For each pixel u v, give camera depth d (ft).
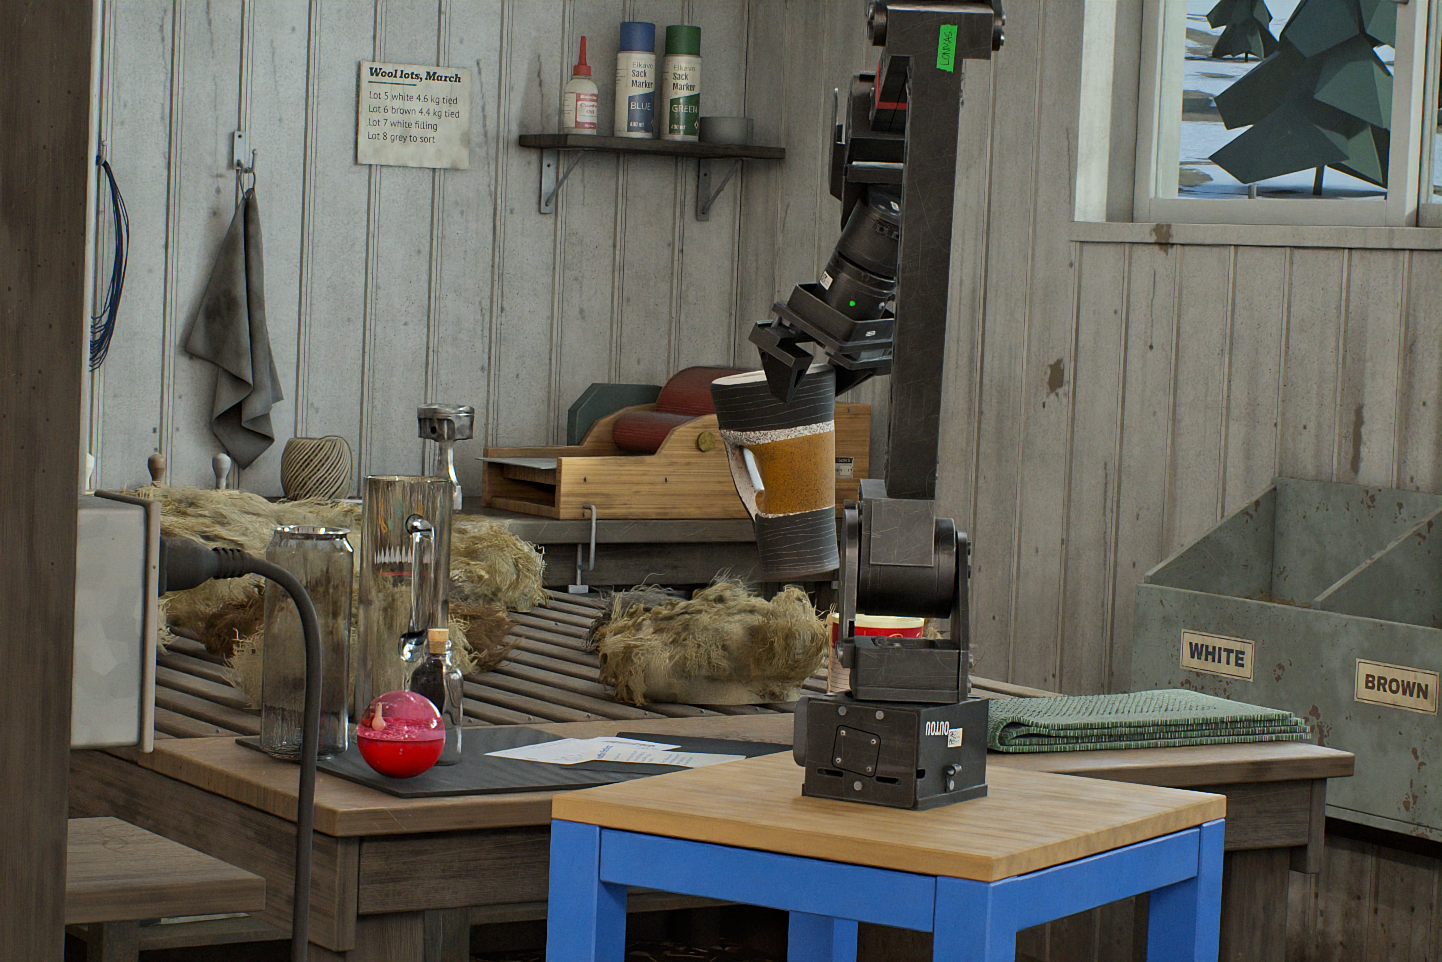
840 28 19.258
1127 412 17.120
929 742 7.302
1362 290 15.701
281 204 18.536
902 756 7.283
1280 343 16.145
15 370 5.224
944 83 7.227
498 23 19.166
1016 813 7.302
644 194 19.758
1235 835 9.304
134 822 8.837
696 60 19.364
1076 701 9.779
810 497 8.999
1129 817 7.311
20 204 5.209
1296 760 9.315
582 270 19.575
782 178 19.733
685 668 9.863
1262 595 16.071
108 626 5.373
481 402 19.286
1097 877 7.162
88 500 5.461
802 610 10.172
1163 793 7.679
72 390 5.276
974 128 18.199
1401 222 15.974
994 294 18.047
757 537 9.090
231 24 18.302
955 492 18.335
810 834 6.953
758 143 19.965
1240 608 15.100
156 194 18.144
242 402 18.307
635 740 9.042
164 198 18.170
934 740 7.320
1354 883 15.737
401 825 7.852
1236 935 9.420
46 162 5.226
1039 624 17.718
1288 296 16.109
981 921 6.749
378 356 18.918
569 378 19.581
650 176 19.771
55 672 5.295
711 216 20.014
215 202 18.328
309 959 8.100
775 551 9.035
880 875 6.875
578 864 7.261
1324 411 15.913
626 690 9.956
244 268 18.246
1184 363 16.753
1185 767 9.104
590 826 7.244
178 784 8.601
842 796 7.365
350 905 7.870
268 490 18.620
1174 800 7.581
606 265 19.657
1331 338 15.874
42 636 5.279
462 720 9.347
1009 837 6.983
